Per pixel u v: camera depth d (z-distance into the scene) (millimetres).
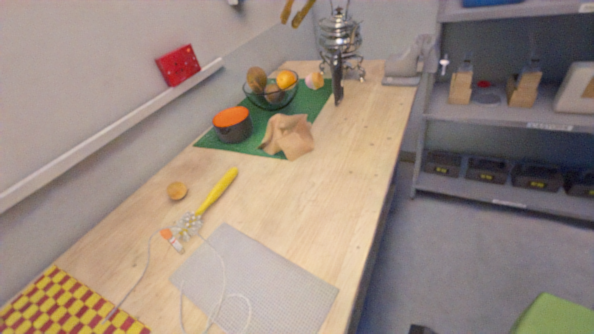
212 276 492
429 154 1610
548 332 453
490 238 1378
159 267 533
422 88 1530
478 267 1280
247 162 748
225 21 936
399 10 1329
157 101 738
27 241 550
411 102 834
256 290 457
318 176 652
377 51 1503
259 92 941
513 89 1145
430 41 857
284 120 757
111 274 541
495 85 1317
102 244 609
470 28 1254
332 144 741
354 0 1385
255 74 888
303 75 1156
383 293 1268
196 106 883
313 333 392
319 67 1113
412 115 1664
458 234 1426
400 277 1310
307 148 717
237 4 975
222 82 971
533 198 1353
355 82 1012
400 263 1363
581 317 461
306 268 475
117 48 643
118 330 450
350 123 805
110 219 669
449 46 1338
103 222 665
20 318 501
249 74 896
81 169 616
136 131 717
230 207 625
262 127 872
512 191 1407
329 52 954
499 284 1208
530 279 1201
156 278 515
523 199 1359
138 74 697
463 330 1103
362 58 957
